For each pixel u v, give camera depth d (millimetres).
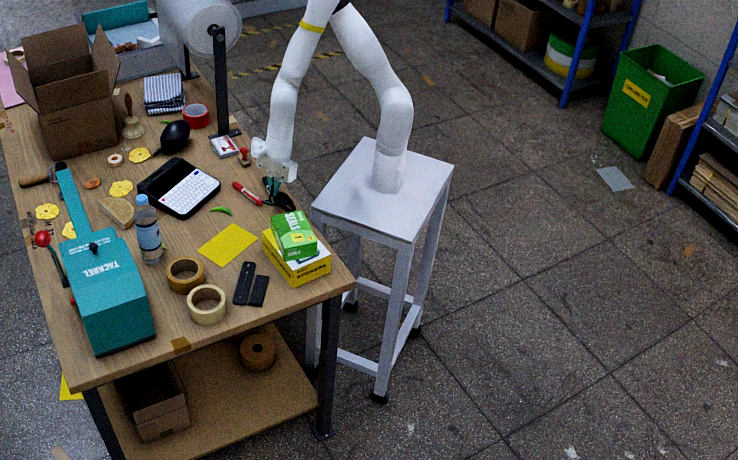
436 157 3679
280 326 2755
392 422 2463
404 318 2837
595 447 2423
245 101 3944
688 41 3732
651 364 2732
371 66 1765
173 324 1667
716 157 3366
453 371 2653
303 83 4135
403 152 1965
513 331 2825
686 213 3509
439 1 5215
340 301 1895
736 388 2649
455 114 4011
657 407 2569
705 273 3170
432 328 2808
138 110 2339
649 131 3670
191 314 1666
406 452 2373
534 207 3435
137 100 2386
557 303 2959
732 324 2926
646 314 2943
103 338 1526
